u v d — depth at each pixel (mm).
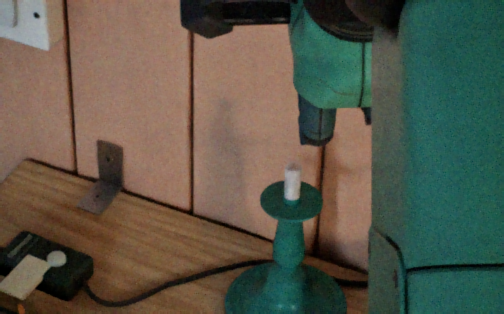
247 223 1285
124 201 1314
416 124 300
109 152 1308
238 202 1275
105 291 1223
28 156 1366
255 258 1259
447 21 293
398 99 310
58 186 1329
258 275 1224
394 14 314
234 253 1263
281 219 1113
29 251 1226
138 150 1295
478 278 297
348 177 1201
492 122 294
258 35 1156
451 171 296
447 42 293
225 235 1281
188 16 740
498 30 292
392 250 316
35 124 1336
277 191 1138
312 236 1261
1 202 1310
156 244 1270
